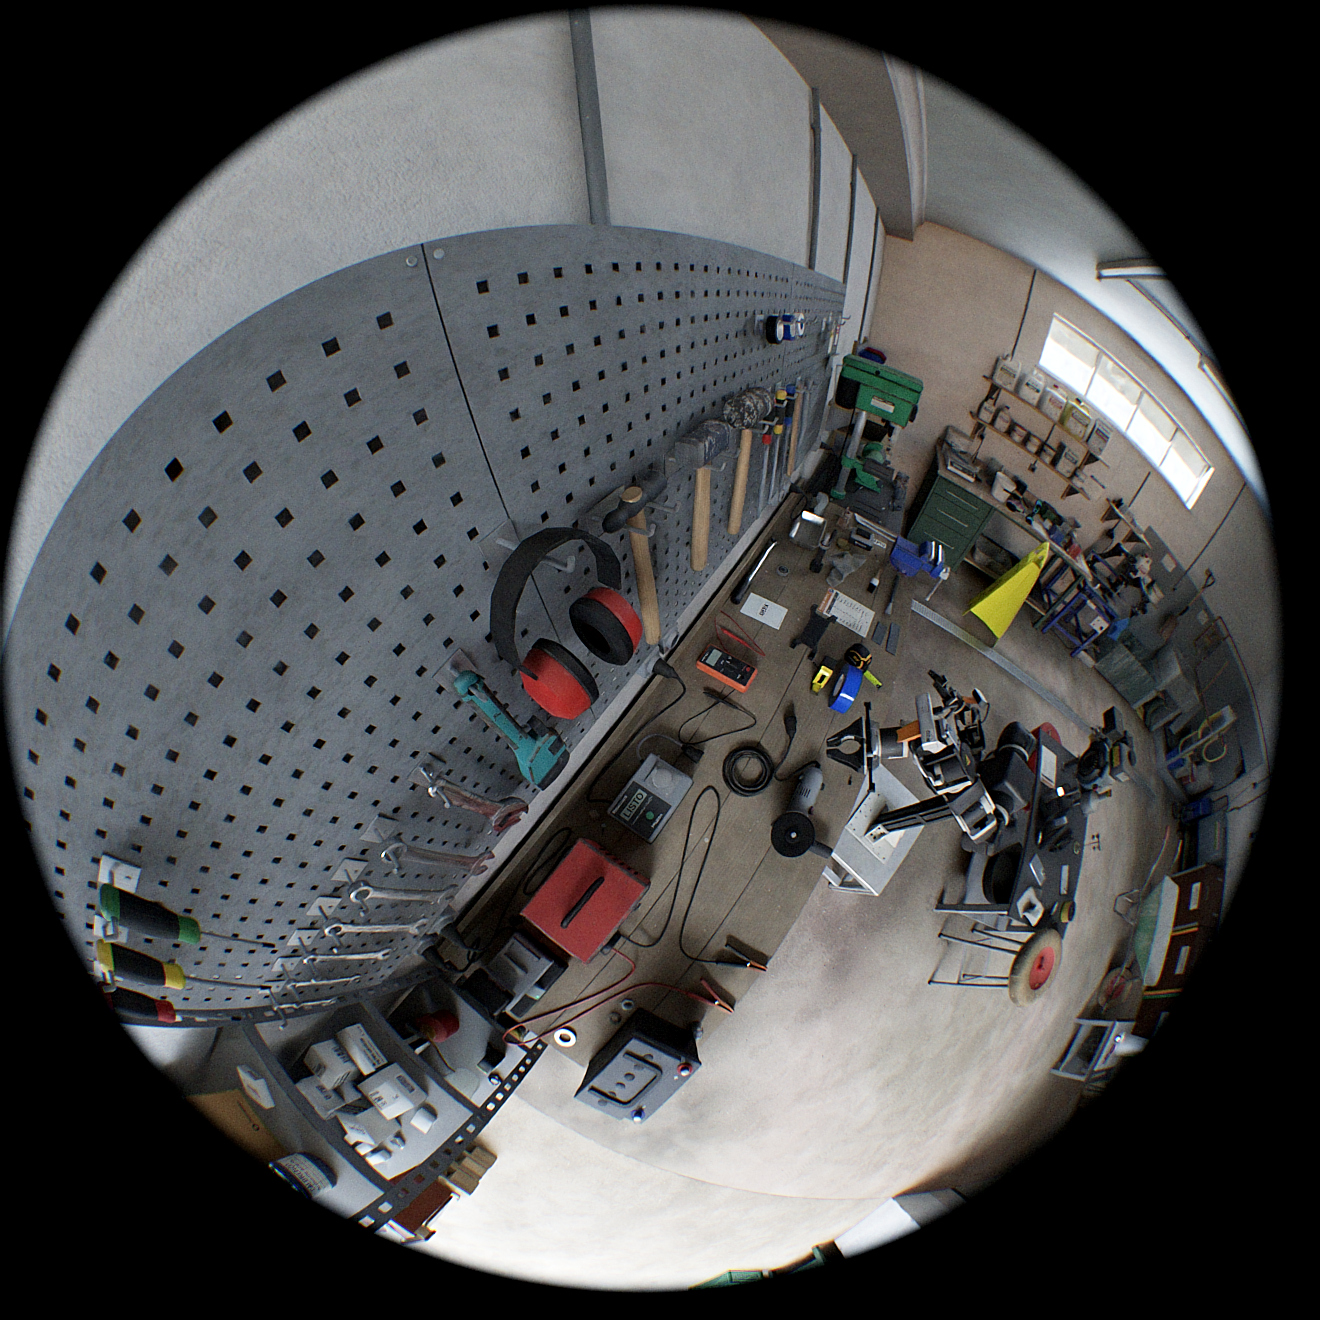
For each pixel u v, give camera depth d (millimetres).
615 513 365
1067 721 1596
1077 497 1439
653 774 879
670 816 868
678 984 641
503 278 159
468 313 161
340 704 230
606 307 244
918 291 1343
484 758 451
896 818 1003
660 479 389
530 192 131
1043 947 485
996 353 1273
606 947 615
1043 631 2062
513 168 100
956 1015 767
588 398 302
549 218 164
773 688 1076
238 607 129
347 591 239
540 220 161
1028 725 1669
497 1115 682
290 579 159
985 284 884
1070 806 837
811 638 1095
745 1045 984
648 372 345
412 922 363
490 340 189
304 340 89
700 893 776
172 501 66
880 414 1207
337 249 74
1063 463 1322
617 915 634
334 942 275
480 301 161
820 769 926
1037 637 2060
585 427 322
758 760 940
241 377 70
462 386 198
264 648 155
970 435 1974
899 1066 682
